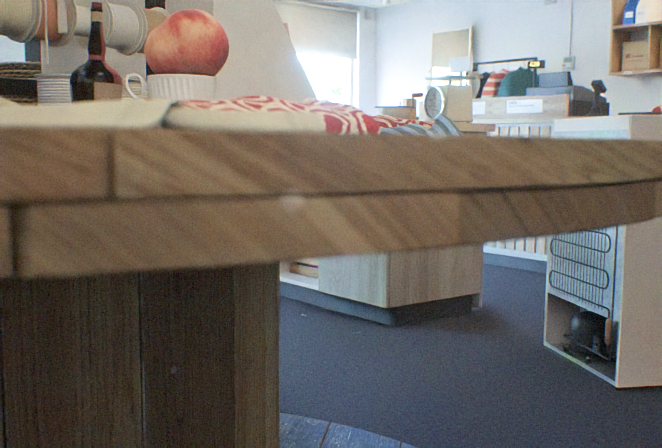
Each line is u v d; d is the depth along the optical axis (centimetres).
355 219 34.7
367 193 35.1
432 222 37.3
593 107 433.8
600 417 217.3
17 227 28.7
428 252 329.6
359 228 34.9
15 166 28.0
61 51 153.2
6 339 76.5
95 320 81.1
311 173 33.3
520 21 713.2
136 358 83.9
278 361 116.3
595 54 655.3
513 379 252.4
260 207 32.3
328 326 323.8
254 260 32.5
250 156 31.8
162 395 86.9
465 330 318.8
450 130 109.9
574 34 669.8
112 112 41.2
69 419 80.6
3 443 77.5
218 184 31.3
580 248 263.1
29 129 28.0
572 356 275.1
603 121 247.4
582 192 45.2
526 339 304.7
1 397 77.0
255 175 32.0
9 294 76.2
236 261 32.1
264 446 106.3
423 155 36.5
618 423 212.6
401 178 35.9
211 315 91.9
